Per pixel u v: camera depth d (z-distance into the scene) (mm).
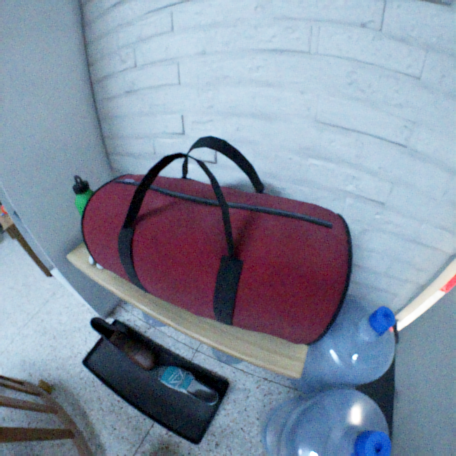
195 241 296
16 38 209
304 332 267
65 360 658
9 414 396
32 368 587
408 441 210
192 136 474
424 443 174
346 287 229
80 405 523
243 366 703
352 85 255
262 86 332
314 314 242
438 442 150
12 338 670
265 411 560
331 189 405
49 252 523
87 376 624
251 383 648
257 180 382
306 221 292
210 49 315
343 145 332
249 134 410
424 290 395
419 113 217
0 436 165
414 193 306
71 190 551
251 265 267
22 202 402
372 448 161
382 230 395
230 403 591
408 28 141
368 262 461
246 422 532
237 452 446
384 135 277
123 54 373
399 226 364
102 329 708
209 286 292
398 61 184
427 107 202
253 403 587
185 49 326
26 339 688
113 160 655
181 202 356
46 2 212
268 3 213
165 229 313
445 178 248
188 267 297
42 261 907
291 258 256
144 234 314
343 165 360
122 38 341
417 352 347
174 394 612
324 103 298
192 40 308
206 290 297
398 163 294
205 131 449
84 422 474
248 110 375
